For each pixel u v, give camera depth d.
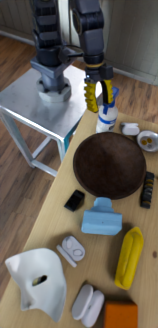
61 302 0.426
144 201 0.617
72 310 0.459
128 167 0.669
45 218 0.556
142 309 0.498
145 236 0.589
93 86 0.413
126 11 1.714
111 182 0.636
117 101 2.064
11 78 1.918
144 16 1.716
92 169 0.644
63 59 0.433
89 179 0.609
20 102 0.847
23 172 1.482
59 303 0.429
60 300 0.431
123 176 0.654
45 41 0.662
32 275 0.467
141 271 0.540
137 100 2.135
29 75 0.936
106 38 1.971
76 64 2.220
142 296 0.511
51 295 0.451
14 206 1.352
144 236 0.588
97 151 0.672
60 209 0.577
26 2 1.842
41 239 0.528
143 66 2.155
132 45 1.973
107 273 0.521
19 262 0.469
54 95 0.849
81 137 0.717
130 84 2.242
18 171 1.478
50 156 1.594
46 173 1.516
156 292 0.523
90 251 0.538
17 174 1.465
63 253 0.476
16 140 1.105
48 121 0.828
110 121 0.631
